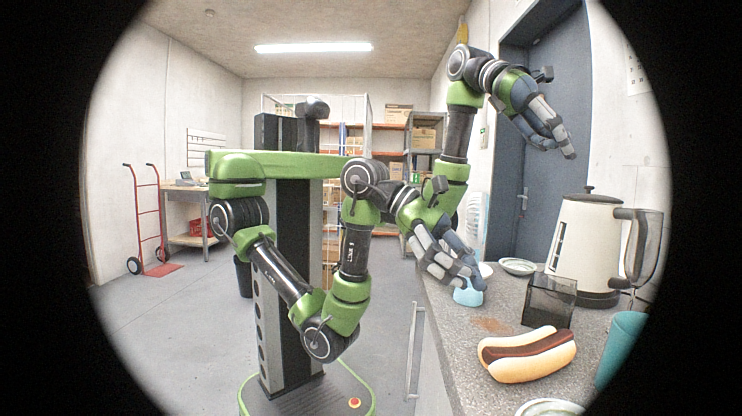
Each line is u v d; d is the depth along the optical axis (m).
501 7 1.543
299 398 0.952
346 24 2.688
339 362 1.175
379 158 4.589
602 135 0.776
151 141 2.694
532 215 1.566
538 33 1.416
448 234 0.404
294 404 0.921
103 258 2.101
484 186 1.862
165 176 2.940
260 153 0.722
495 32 1.664
